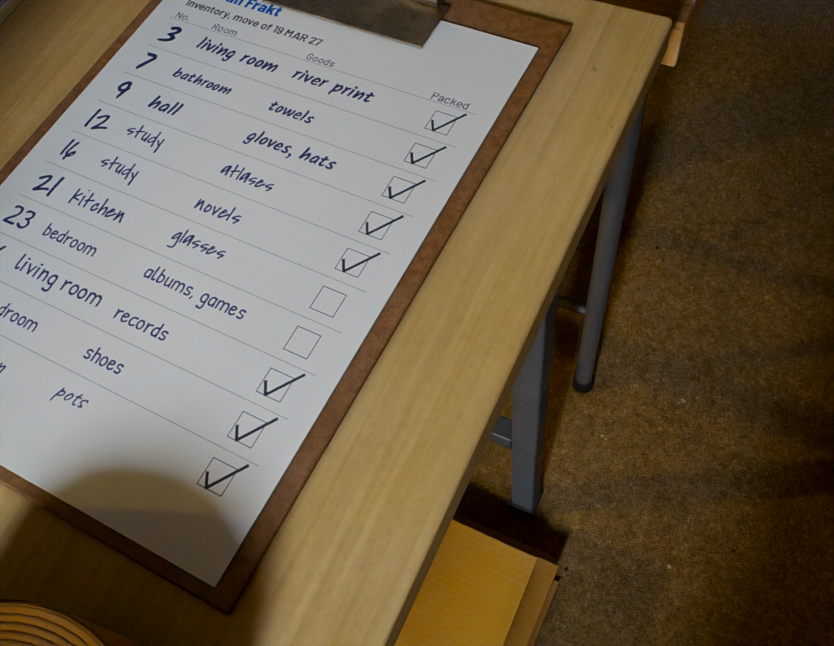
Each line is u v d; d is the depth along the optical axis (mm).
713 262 1229
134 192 416
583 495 1088
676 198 1290
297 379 356
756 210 1263
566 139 407
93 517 337
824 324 1163
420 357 360
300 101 433
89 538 338
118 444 351
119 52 466
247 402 354
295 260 386
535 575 987
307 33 456
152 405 358
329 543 326
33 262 402
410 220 389
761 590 1009
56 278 396
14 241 410
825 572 1011
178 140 429
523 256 378
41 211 417
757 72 1390
